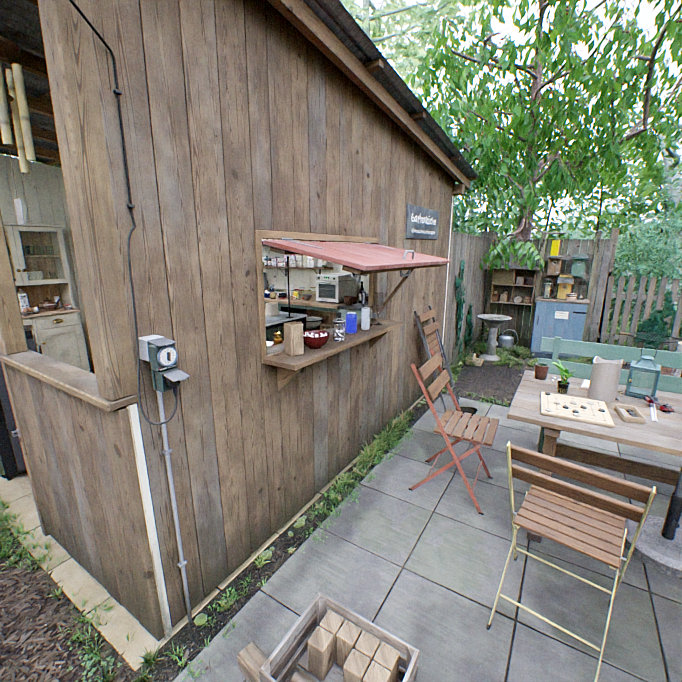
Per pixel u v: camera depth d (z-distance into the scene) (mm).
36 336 3789
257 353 1642
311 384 2041
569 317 4951
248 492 1710
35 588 1625
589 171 5856
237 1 1308
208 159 1298
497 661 1345
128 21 1015
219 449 1522
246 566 1768
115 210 1058
